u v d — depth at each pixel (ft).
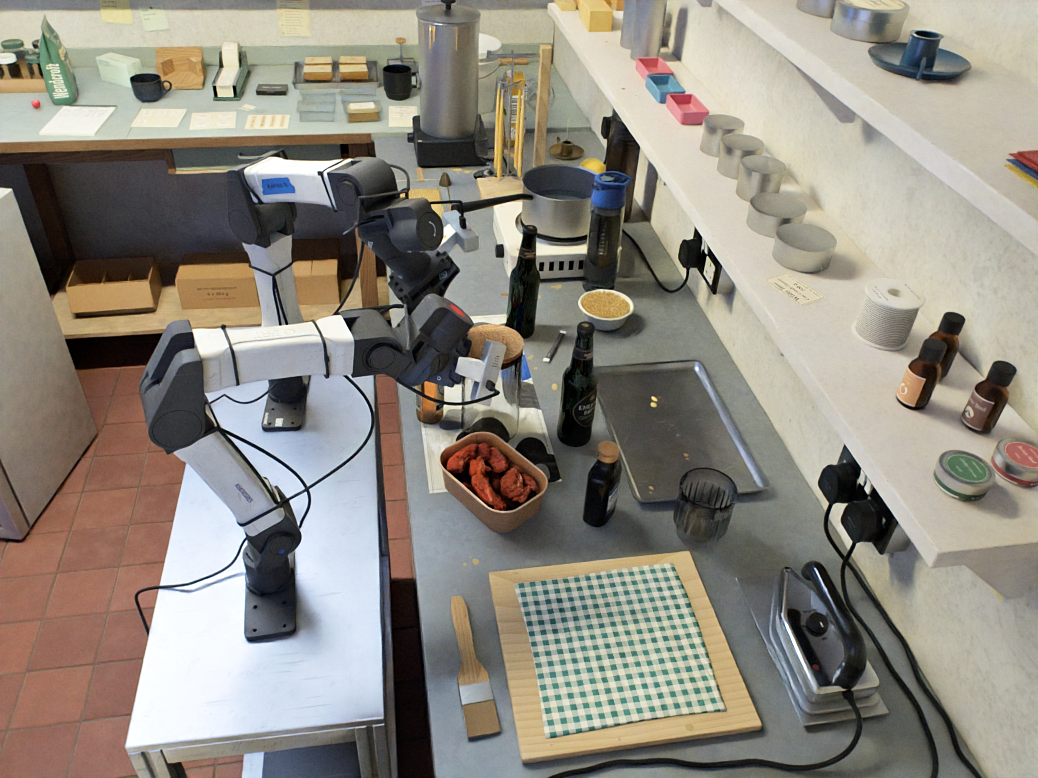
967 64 2.918
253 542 3.808
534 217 6.043
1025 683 3.122
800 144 4.453
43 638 7.031
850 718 3.493
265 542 3.851
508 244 6.053
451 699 3.517
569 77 9.254
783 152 4.640
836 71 2.880
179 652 3.834
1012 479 2.747
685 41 5.909
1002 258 3.088
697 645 3.718
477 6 9.499
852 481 3.887
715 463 4.677
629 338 5.603
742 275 3.727
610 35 6.421
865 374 3.194
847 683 3.423
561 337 5.545
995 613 3.251
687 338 5.630
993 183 2.216
